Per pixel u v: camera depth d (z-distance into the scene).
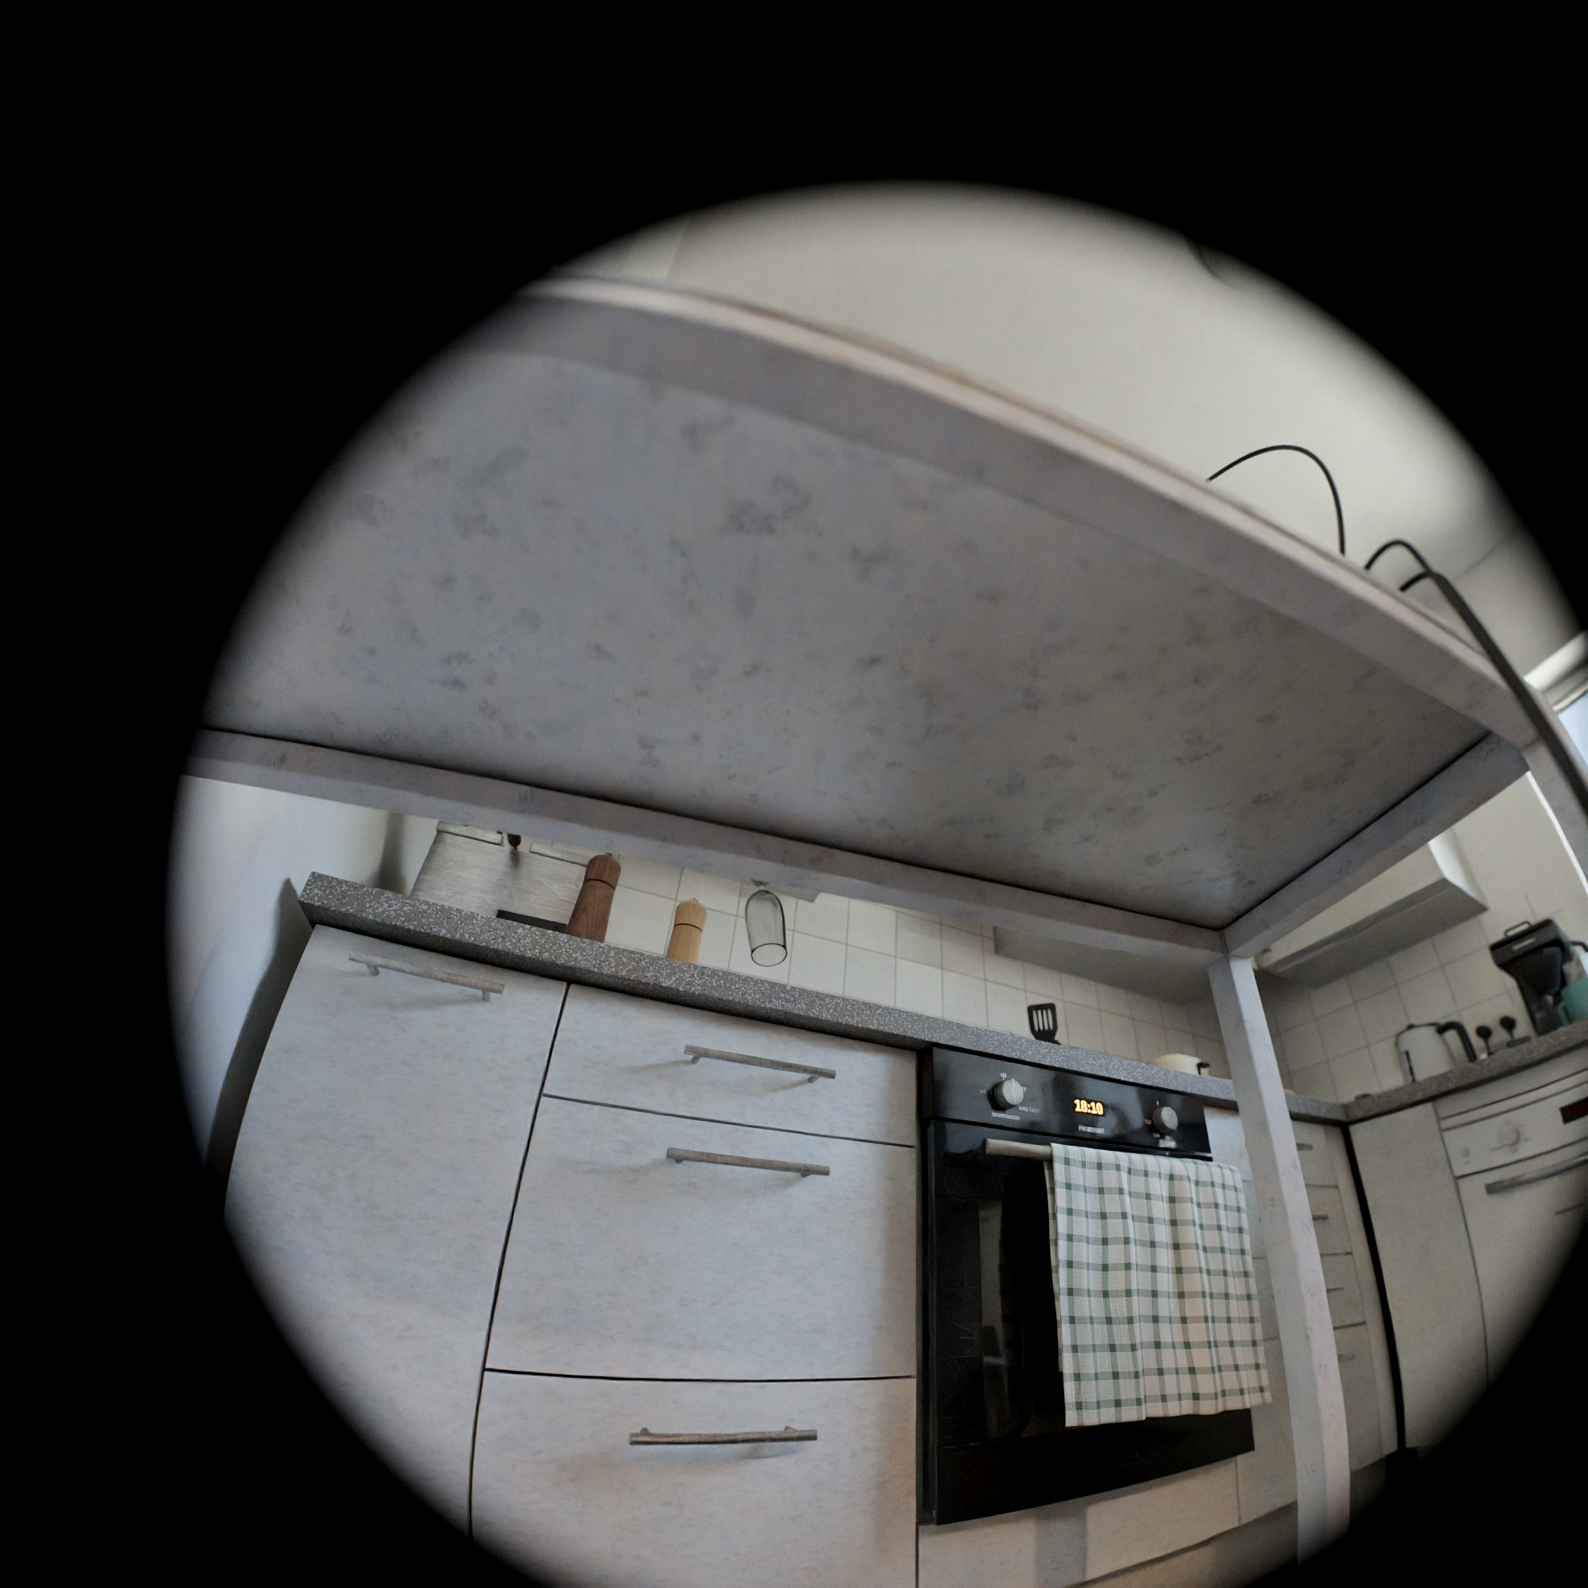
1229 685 0.469
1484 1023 1.653
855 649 0.450
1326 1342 0.557
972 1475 0.707
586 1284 0.654
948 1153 0.889
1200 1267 0.917
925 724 0.508
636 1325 0.659
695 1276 0.710
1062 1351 0.768
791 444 0.332
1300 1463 0.520
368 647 0.430
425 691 0.470
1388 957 1.972
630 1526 0.564
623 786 0.570
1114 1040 2.055
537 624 0.426
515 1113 0.694
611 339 0.255
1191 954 0.760
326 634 0.416
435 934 0.696
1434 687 0.415
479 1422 0.547
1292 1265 0.592
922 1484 0.732
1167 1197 0.972
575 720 0.503
